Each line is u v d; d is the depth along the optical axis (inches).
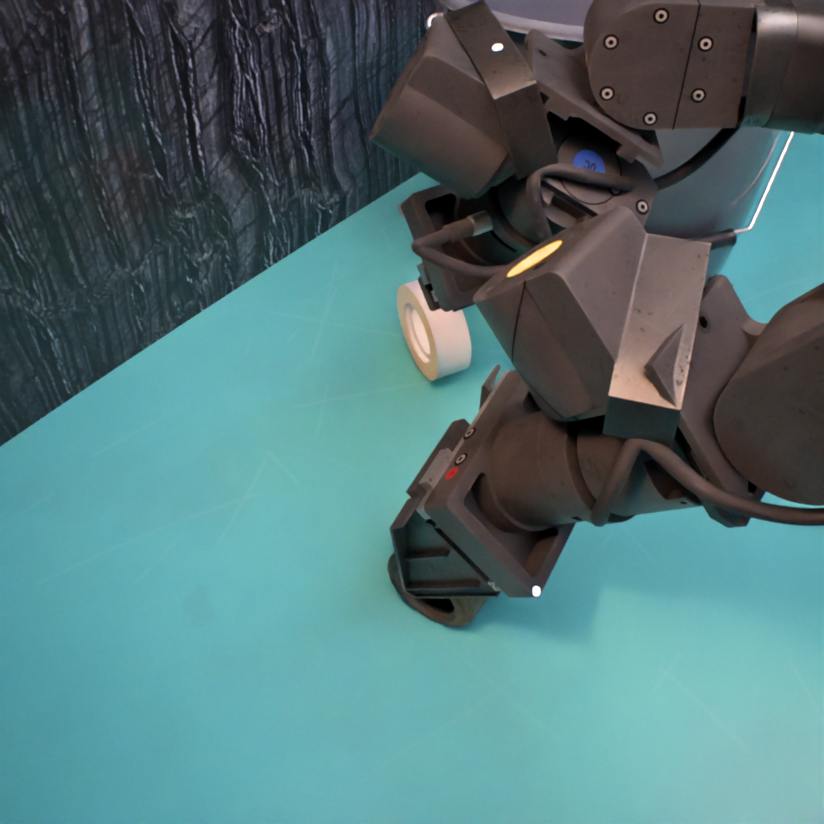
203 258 28.43
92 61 22.03
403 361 26.42
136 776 16.72
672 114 13.74
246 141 27.70
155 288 27.31
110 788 16.53
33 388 25.05
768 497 21.04
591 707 17.21
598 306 11.17
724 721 16.62
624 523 20.87
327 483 22.76
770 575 19.24
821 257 29.01
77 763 16.99
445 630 18.99
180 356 27.56
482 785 16.13
